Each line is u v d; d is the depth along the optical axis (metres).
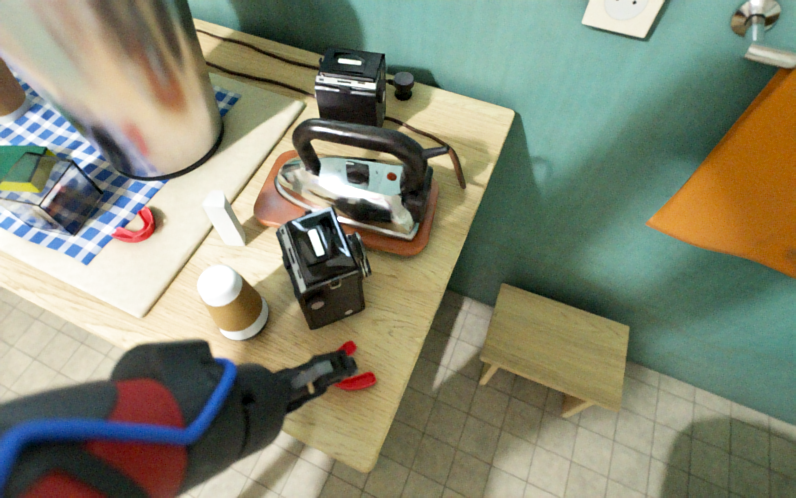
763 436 1.222
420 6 0.705
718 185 0.628
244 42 0.864
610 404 1.023
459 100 0.779
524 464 1.191
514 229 1.060
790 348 0.984
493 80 0.757
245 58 0.847
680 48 0.595
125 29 0.470
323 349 0.547
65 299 0.586
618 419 1.249
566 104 0.735
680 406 1.265
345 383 0.522
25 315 1.433
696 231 0.707
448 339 1.376
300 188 0.602
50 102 0.540
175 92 0.570
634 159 0.764
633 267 0.989
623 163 0.780
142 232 0.603
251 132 0.729
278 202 0.637
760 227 0.657
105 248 0.614
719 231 0.688
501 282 1.283
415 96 0.786
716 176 0.619
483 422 1.248
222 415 0.303
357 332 0.558
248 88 0.787
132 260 0.604
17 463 0.197
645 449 1.208
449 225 0.641
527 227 1.033
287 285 0.593
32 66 0.475
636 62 0.634
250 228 0.642
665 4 0.562
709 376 1.215
